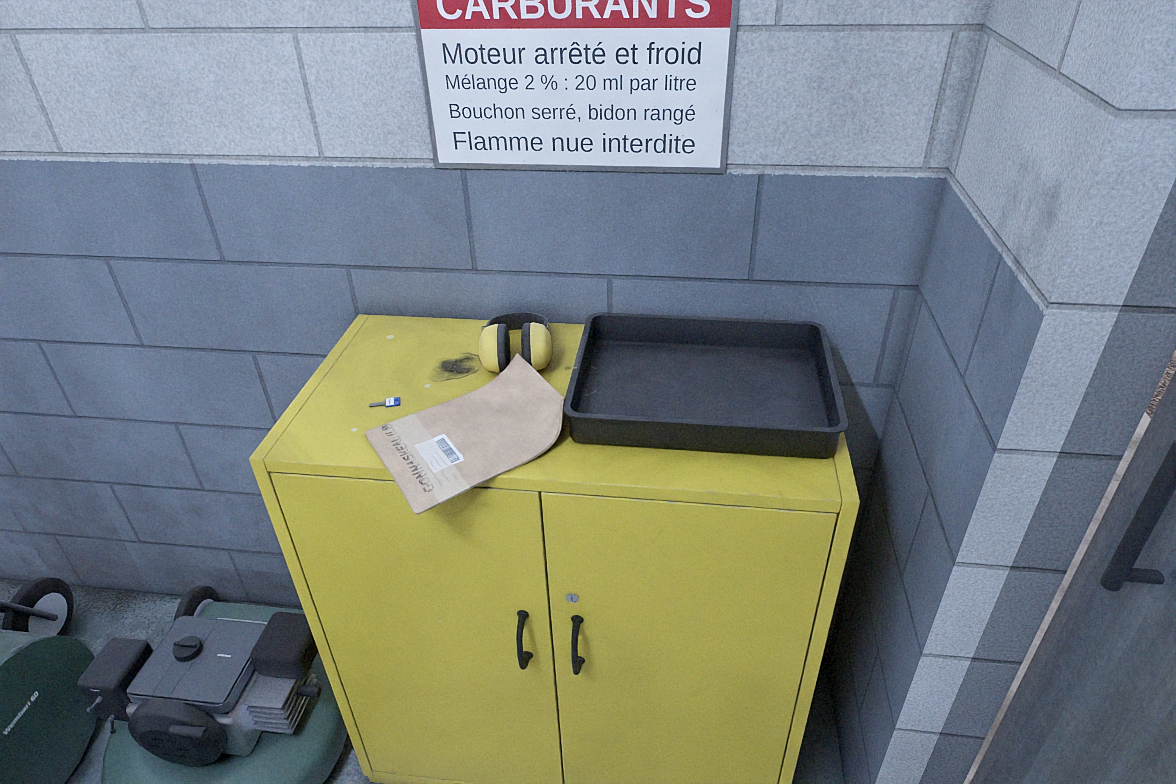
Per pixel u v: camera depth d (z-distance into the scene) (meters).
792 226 1.309
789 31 1.138
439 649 1.376
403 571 1.265
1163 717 0.897
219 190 1.416
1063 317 0.862
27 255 1.560
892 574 1.402
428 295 1.486
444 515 1.175
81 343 1.676
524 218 1.367
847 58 1.149
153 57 1.290
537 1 1.157
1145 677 0.936
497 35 1.192
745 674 1.299
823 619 1.194
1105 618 1.029
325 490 1.179
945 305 1.196
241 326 1.590
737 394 1.260
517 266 1.423
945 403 1.171
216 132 1.352
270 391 1.681
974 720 1.293
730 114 1.217
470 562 1.230
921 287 1.323
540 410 1.223
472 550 1.213
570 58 1.197
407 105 1.279
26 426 1.851
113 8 1.252
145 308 1.597
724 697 1.344
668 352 1.372
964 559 1.089
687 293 1.408
